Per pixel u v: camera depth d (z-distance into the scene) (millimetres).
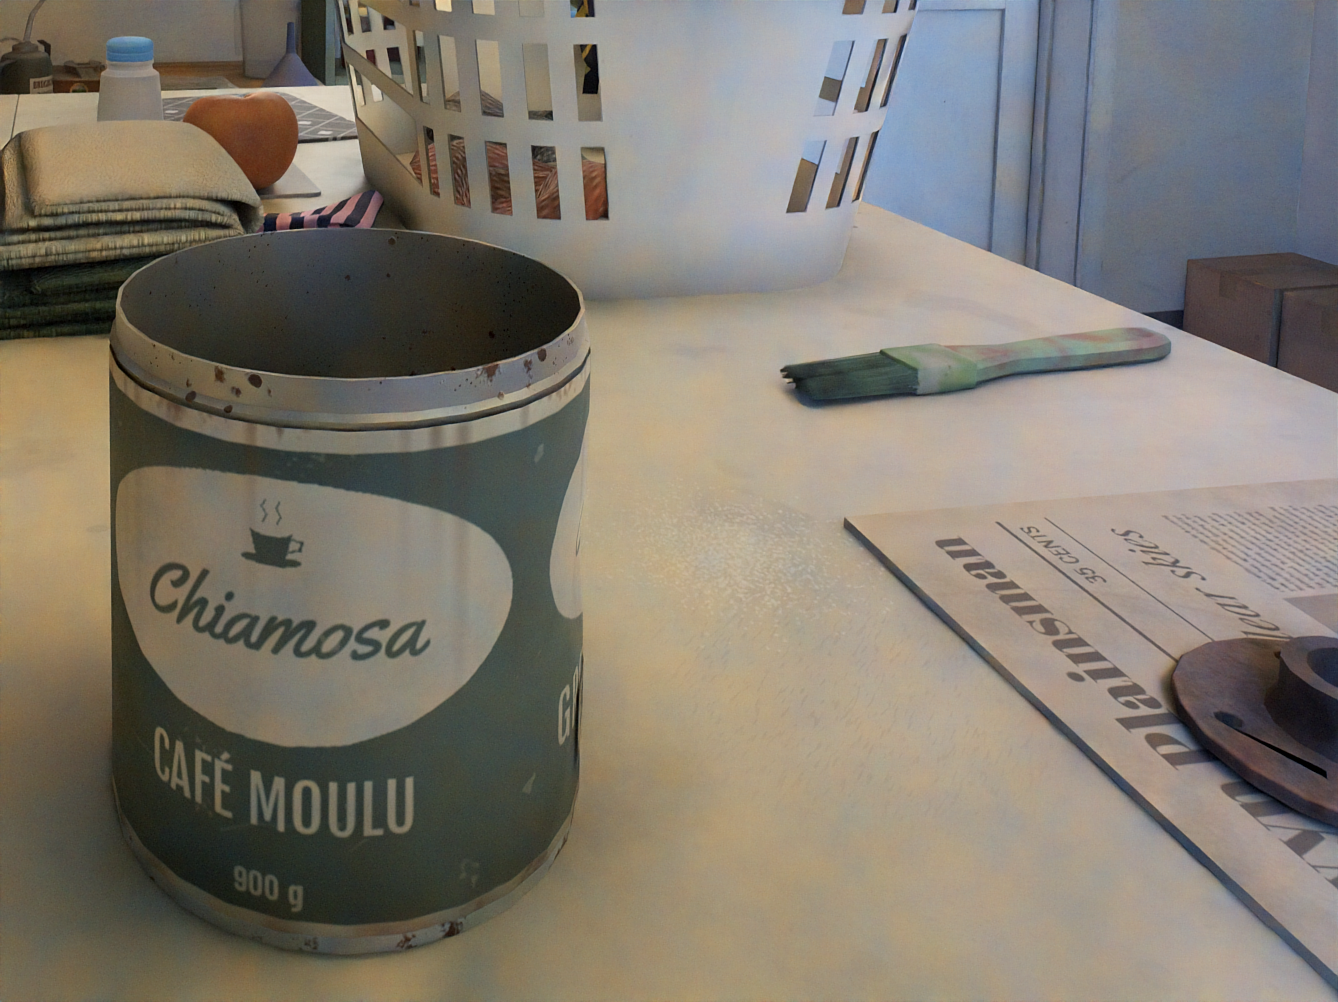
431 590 290
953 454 558
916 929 305
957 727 378
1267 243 3331
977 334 707
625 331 706
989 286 791
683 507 508
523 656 306
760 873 321
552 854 323
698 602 442
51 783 351
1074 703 384
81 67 2434
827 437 574
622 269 754
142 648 313
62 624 425
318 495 285
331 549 286
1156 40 3192
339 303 410
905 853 328
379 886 294
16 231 694
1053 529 485
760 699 390
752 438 572
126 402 315
